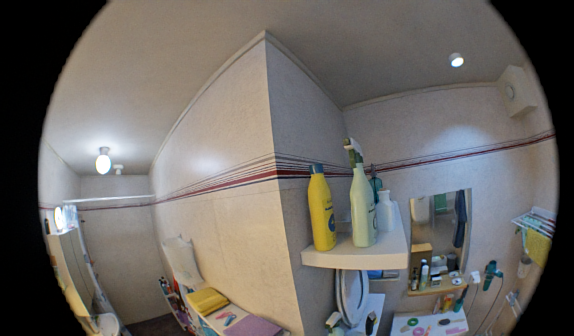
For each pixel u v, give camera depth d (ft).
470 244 1.895
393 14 0.905
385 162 3.049
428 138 2.513
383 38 1.345
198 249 2.135
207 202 1.813
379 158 3.114
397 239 1.099
